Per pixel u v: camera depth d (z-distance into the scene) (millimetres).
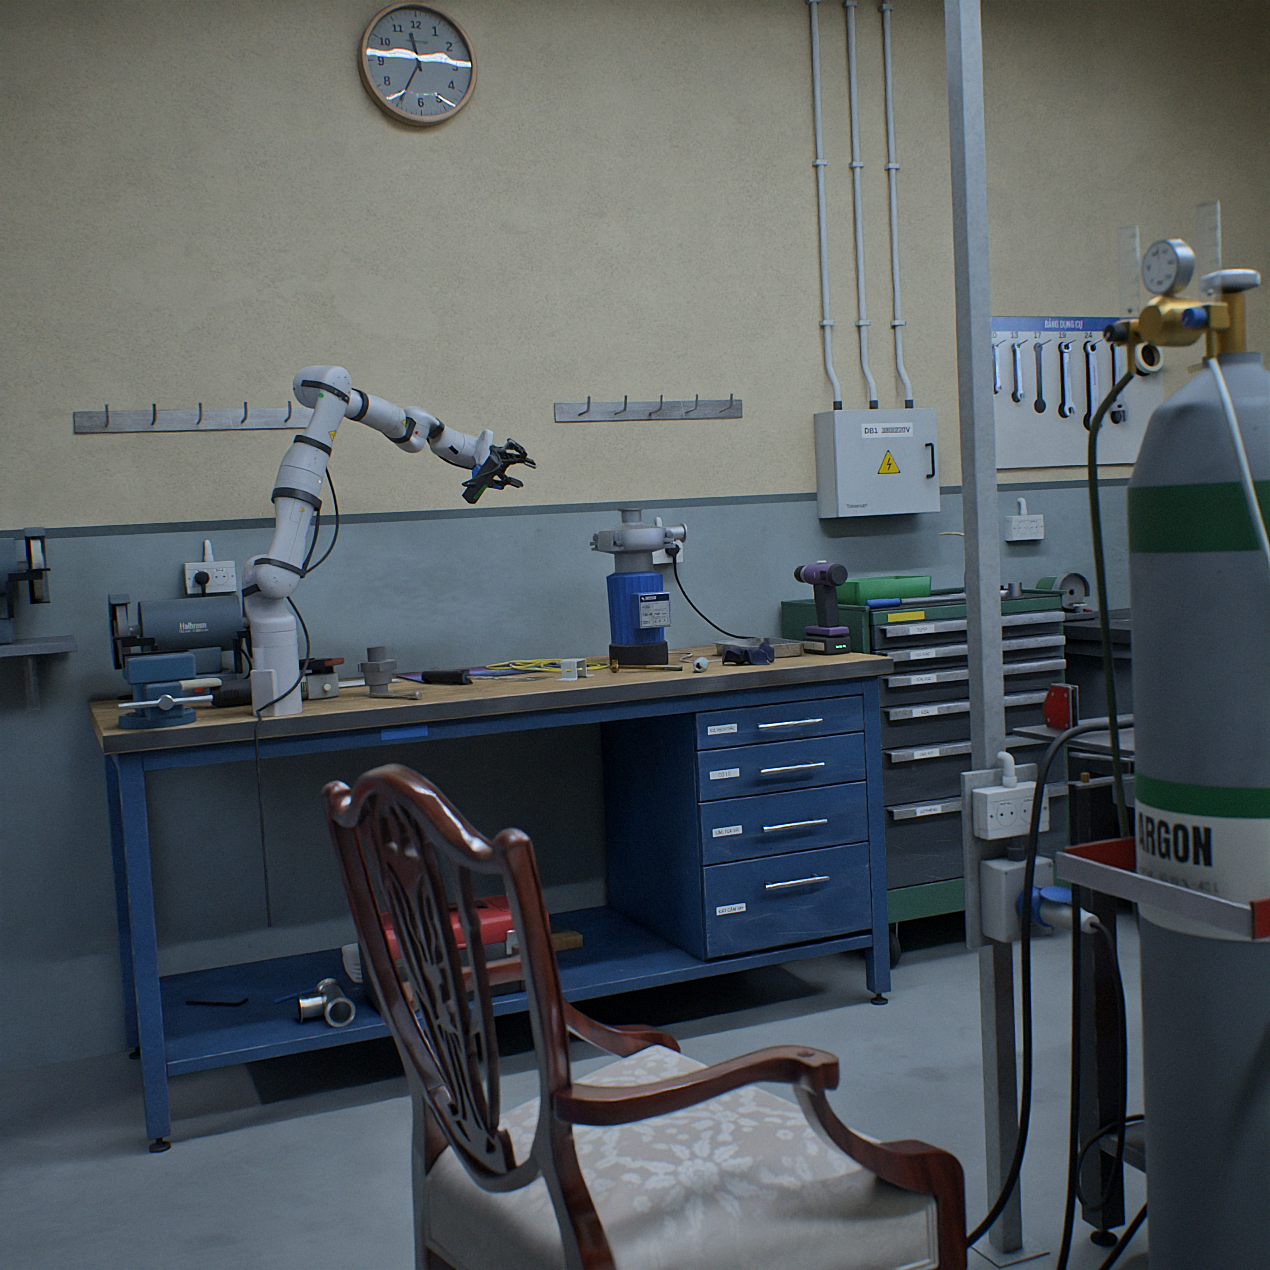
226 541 3610
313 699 3270
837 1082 1527
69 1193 2800
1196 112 4720
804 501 4231
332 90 3658
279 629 3006
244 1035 3105
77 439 3467
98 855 3529
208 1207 2710
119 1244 2584
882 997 3648
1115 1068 2381
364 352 3720
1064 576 4289
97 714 3211
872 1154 1596
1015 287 4480
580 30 3902
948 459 4416
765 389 4166
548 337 3908
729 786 3426
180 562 3570
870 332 4290
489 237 3832
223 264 3577
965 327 2289
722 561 4138
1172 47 4670
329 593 3714
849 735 3545
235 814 3650
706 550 4117
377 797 1605
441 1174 1755
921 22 4307
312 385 3062
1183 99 4697
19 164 3390
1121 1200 2399
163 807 3582
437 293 3786
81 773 3505
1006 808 2282
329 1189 2759
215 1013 3260
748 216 4119
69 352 3451
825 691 3514
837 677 3494
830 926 3550
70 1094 3308
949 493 4422
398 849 1571
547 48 3869
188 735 2921
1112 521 4666
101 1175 2872
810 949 3534
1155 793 1579
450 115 3732
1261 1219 1538
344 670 3738
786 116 4151
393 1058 3429
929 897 3890
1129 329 1579
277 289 3629
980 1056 3251
